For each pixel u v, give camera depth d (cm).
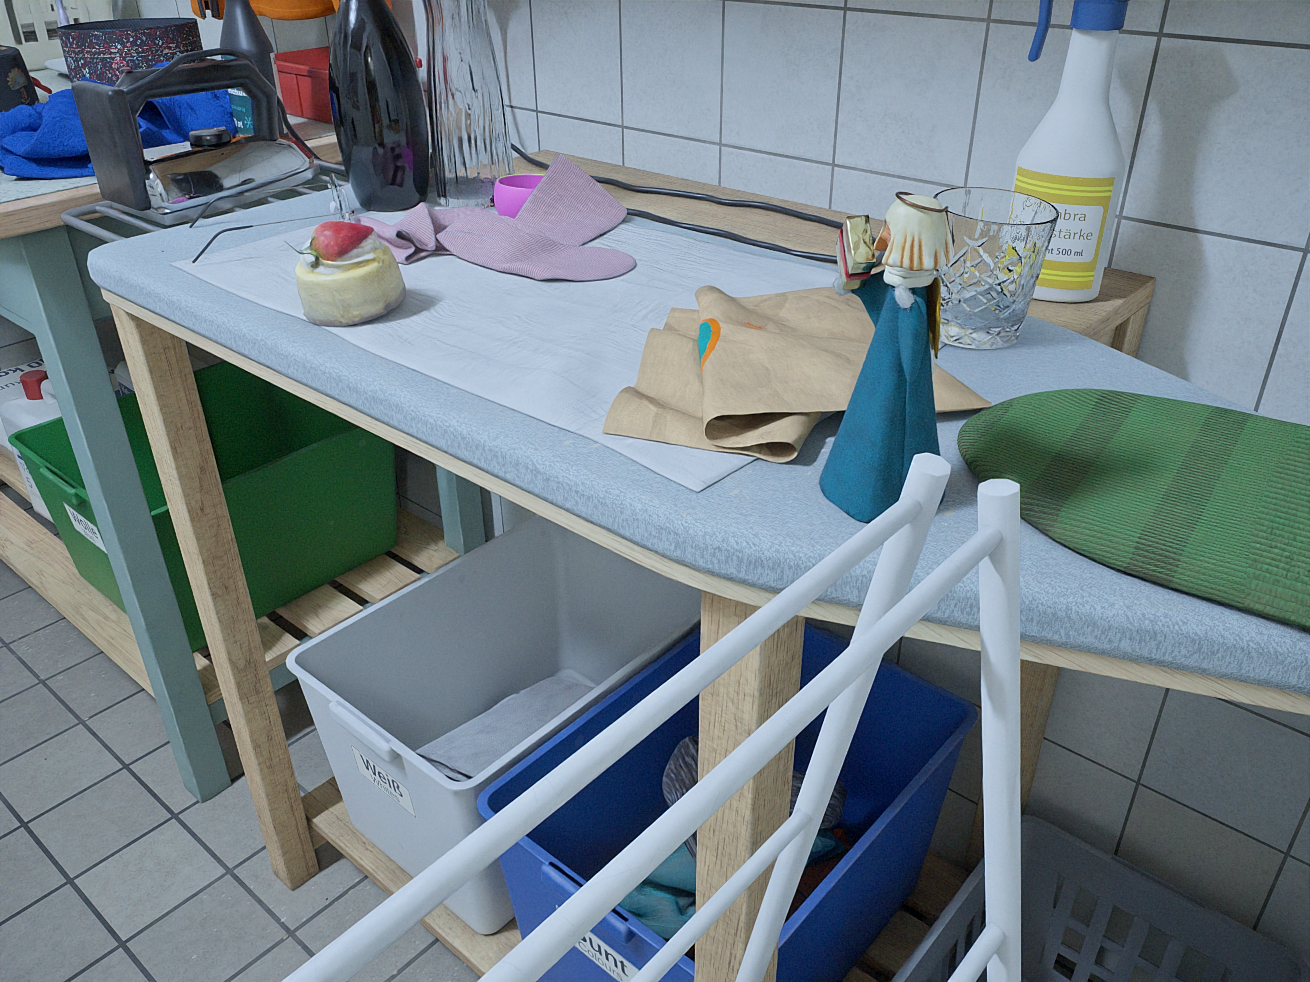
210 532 113.8
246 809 154.2
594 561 151.1
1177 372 96.4
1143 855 120.1
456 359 73.5
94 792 157.3
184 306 85.6
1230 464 58.3
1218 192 88.4
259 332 79.3
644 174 125.8
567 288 85.7
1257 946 107.3
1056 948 124.1
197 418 108.2
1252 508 54.2
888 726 124.8
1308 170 83.5
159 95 104.2
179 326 88.5
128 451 128.5
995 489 34.5
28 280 114.6
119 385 196.0
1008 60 95.4
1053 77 93.4
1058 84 93.3
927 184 105.2
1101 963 130.8
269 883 142.9
